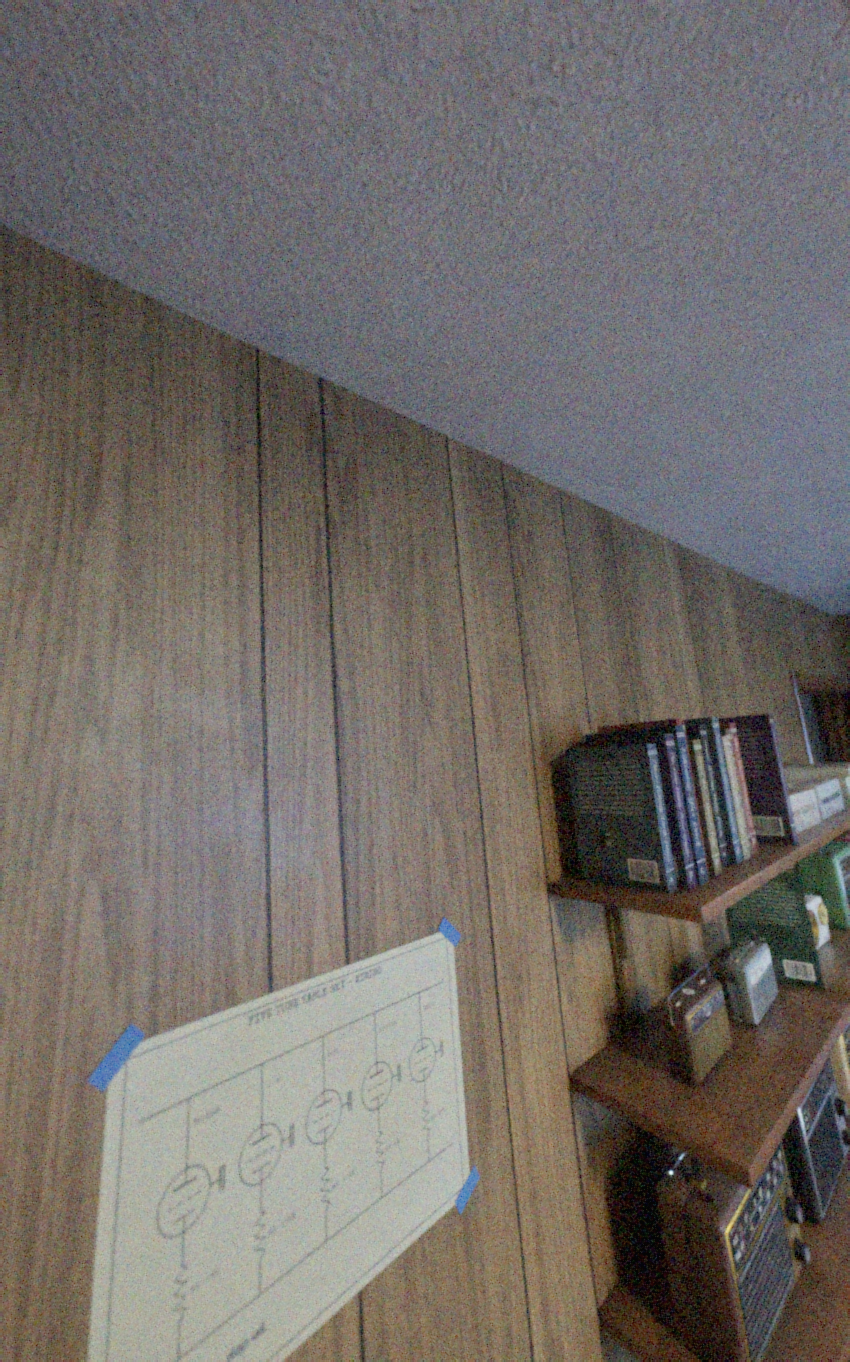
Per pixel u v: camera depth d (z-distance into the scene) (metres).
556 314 0.682
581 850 0.871
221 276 0.593
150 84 0.433
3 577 0.472
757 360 0.801
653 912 0.731
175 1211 0.469
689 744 0.867
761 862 0.888
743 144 0.512
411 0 0.398
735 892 0.758
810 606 2.451
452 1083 0.679
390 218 0.545
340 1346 0.540
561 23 0.417
